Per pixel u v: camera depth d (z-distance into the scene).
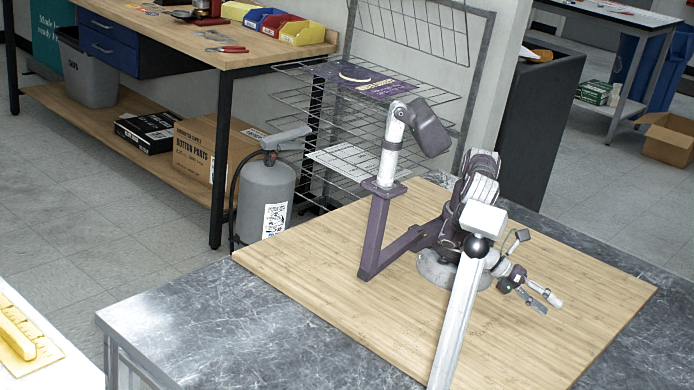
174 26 3.026
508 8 2.583
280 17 3.202
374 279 1.443
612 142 5.253
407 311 1.358
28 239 2.969
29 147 3.746
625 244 3.759
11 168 3.507
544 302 1.460
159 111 4.022
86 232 3.084
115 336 1.218
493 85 2.704
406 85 2.746
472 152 1.385
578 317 1.428
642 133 5.562
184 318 1.267
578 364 1.288
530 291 1.491
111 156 3.794
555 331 1.372
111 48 3.189
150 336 1.210
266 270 1.414
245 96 3.669
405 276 1.471
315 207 3.530
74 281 2.756
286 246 1.508
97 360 2.382
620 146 5.197
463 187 1.217
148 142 3.455
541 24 8.649
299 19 3.215
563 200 4.159
